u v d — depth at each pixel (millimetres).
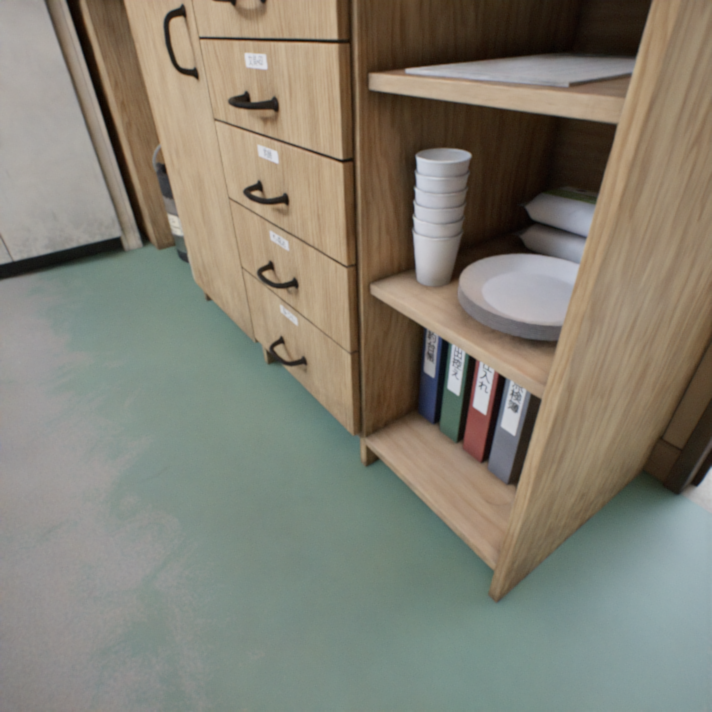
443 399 867
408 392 923
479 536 729
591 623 703
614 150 349
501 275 679
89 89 1597
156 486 935
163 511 887
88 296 1602
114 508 896
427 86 489
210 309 1504
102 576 786
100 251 1900
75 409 1131
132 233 1893
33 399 1166
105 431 1066
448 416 874
